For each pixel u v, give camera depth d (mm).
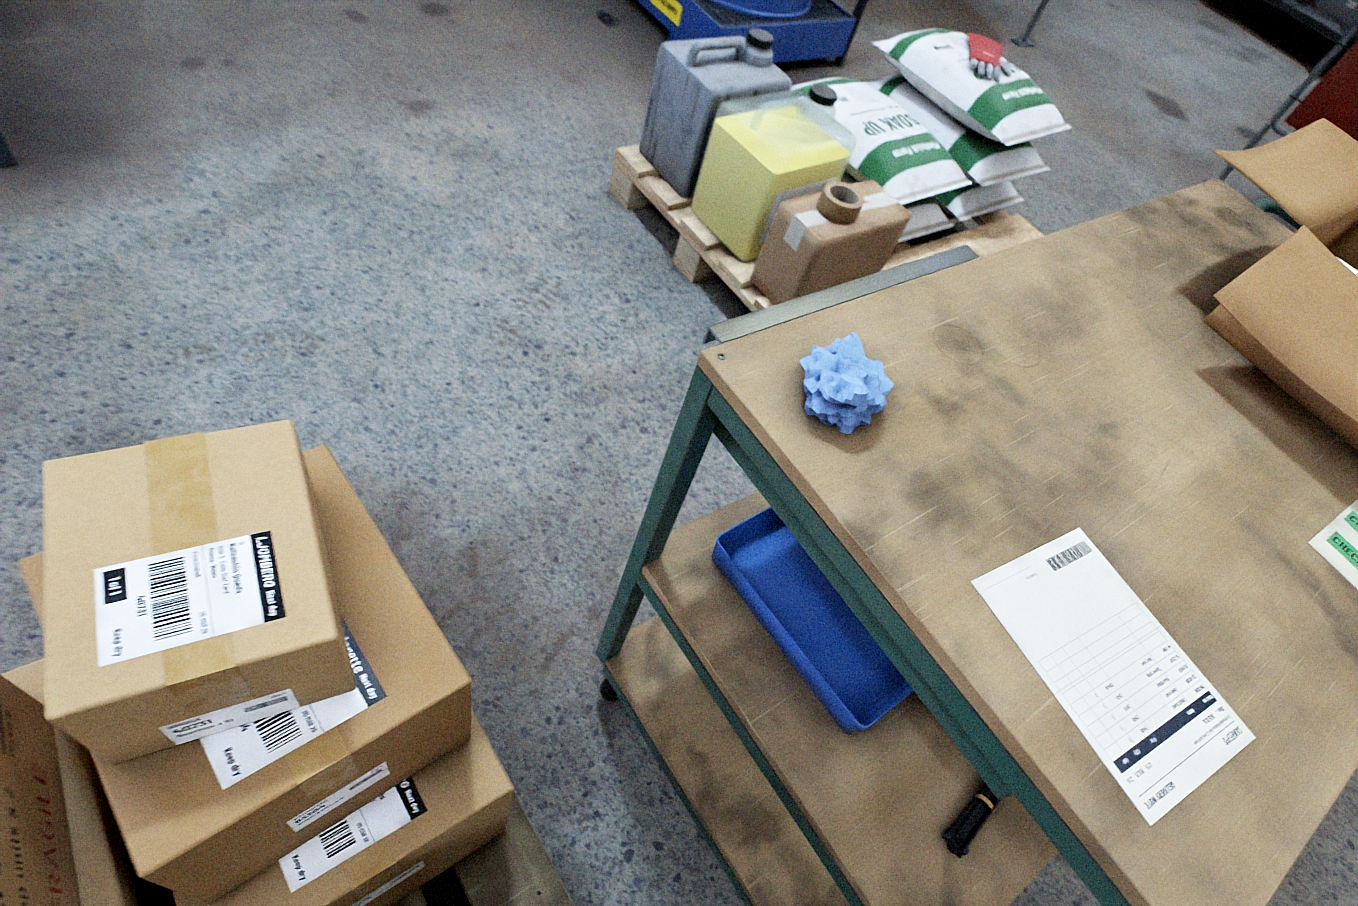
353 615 758
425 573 1448
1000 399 765
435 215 2048
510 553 1514
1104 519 699
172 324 1644
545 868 1081
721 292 2135
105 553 609
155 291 1685
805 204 1799
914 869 847
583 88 2608
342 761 686
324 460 851
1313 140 1007
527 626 1434
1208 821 543
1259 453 816
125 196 1831
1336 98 2978
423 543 1483
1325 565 735
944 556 629
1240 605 676
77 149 1886
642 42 2908
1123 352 867
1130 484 736
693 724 1229
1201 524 727
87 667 558
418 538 1486
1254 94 4304
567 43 2769
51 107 1952
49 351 1536
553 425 1725
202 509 649
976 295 863
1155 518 716
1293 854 543
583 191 2262
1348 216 977
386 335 1765
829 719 929
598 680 1405
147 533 627
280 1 2495
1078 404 791
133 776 635
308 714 694
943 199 2319
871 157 2031
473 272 1953
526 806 1251
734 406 691
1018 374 796
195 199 1879
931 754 933
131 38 2197
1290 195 885
